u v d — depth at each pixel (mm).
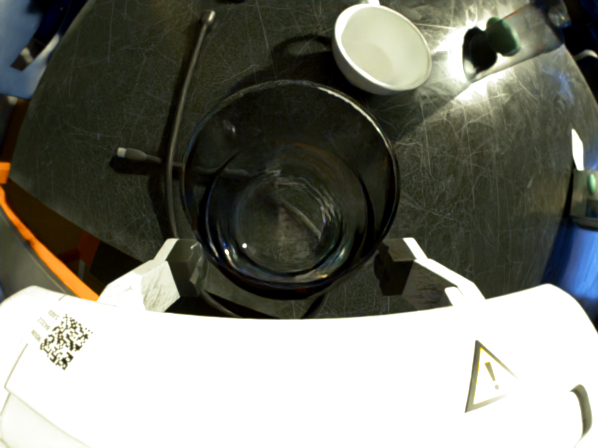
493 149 276
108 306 52
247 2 218
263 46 229
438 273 77
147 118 224
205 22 206
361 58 234
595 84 316
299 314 267
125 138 223
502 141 277
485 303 54
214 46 223
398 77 228
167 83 222
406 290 91
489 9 251
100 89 210
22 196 813
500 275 301
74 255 731
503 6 253
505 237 294
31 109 192
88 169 221
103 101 213
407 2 238
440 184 270
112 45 203
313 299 267
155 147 229
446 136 264
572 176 313
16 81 282
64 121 207
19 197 809
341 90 244
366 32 215
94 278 926
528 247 306
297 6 226
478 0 247
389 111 253
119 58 208
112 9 192
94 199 226
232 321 53
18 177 202
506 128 276
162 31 211
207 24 208
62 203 219
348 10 176
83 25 188
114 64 208
